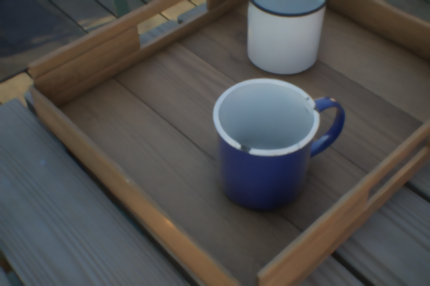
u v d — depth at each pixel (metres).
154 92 0.576
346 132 0.534
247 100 0.482
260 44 0.575
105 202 0.487
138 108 0.560
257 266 0.437
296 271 0.407
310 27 0.553
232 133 0.501
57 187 0.499
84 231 0.467
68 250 0.454
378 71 0.595
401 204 0.482
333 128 0.493
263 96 0.482
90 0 2.006
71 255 0.451
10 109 0.568
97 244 0.458
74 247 0.456
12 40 1.838
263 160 0.423
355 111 0.554
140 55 0.604
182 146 0.524
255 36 0.575
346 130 0.536
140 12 0.570
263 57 0.583
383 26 0.625
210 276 0.411
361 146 0.522
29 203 0.487
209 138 0.531
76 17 1.935
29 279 0.437
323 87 0.578
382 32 0.630
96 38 0.547
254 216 0.469
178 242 0.426
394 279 0.434
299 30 0.550
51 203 0.487
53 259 0.449
